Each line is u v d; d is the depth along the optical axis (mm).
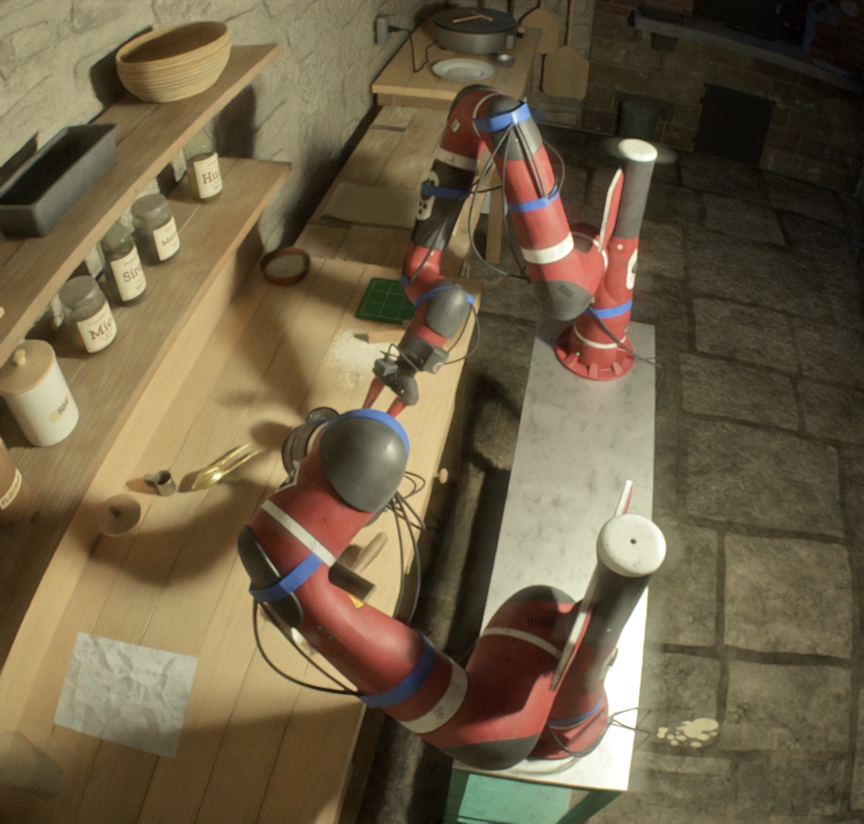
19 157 1030
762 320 3308
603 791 1197
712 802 1883
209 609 1387
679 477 2703
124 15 1188
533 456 1664
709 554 2480
